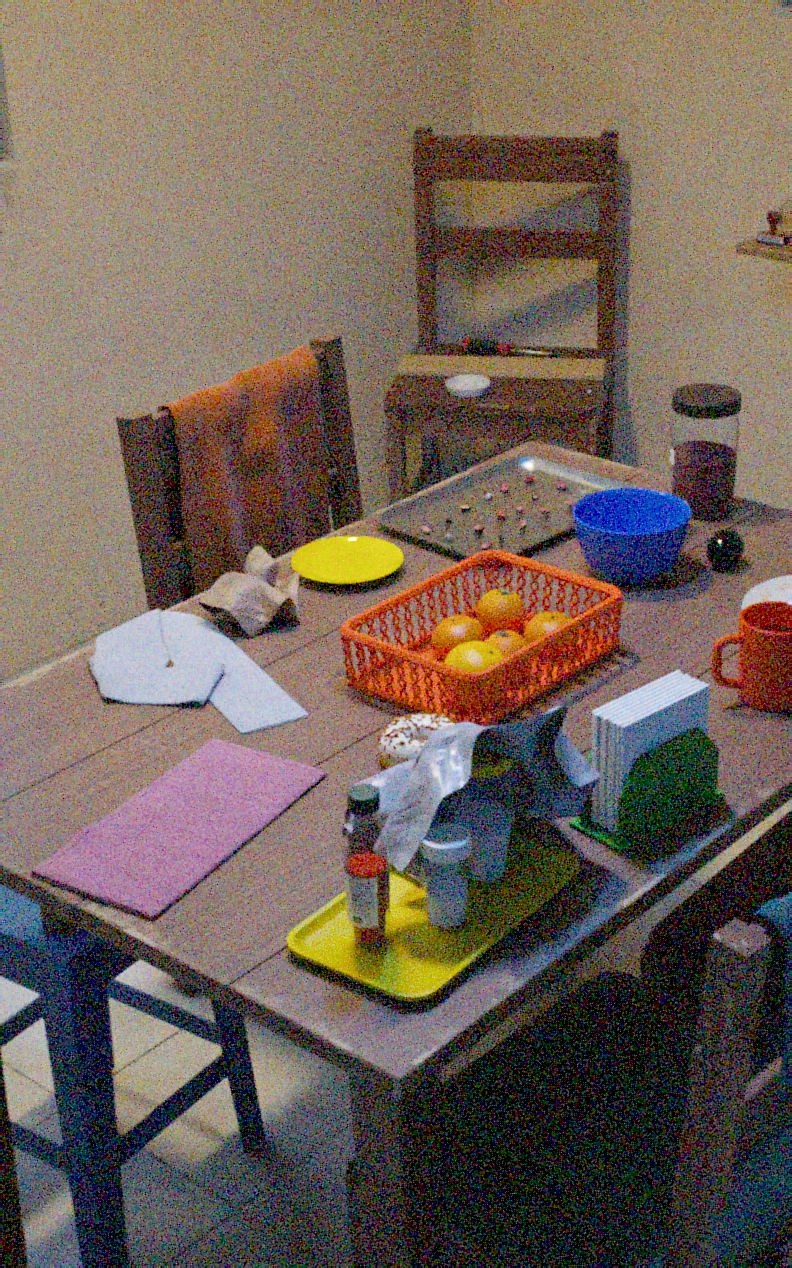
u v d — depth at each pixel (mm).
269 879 1865
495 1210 1875
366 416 4323
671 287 4132
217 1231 2509
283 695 2186
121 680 2212
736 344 4077
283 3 3801
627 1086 2027
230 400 2670
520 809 1872
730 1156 1612
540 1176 1911
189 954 1761
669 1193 1886
